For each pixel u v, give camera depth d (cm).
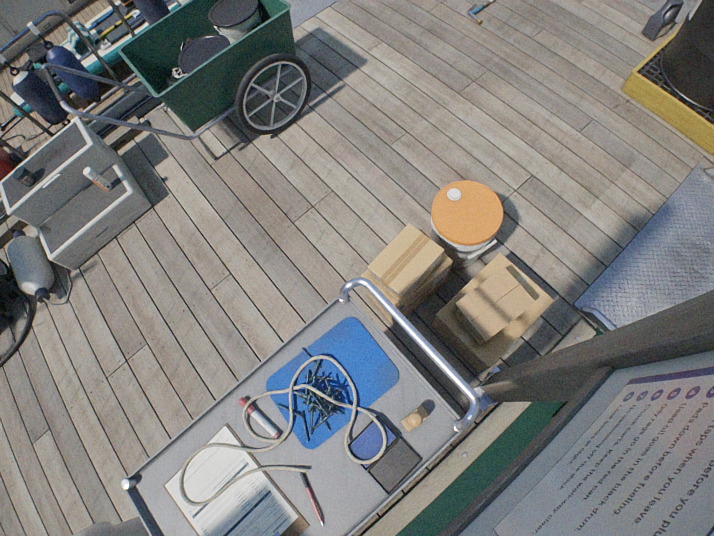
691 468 25.2
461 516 53.1
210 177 225.5
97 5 315.7
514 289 144.6
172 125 244.8
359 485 85.2
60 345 197.2
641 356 48.4
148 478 89.9
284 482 86.9
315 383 94.0
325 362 95.6
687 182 192.7
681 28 183.7
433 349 86.0
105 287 206.9
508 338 150.9
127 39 247.2
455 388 169.8
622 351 52.3
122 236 217.8
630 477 30.9
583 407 54.3
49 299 208.3
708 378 32.8
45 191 193.3
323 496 85.0
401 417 89.5
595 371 62.6
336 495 84.8
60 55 203.8
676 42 187.3
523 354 171.7
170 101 175.2
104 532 113.8
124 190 204.2
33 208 194.5
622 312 173.1
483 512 50.9
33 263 198.9
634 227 187.5
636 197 192.7
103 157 205.3
